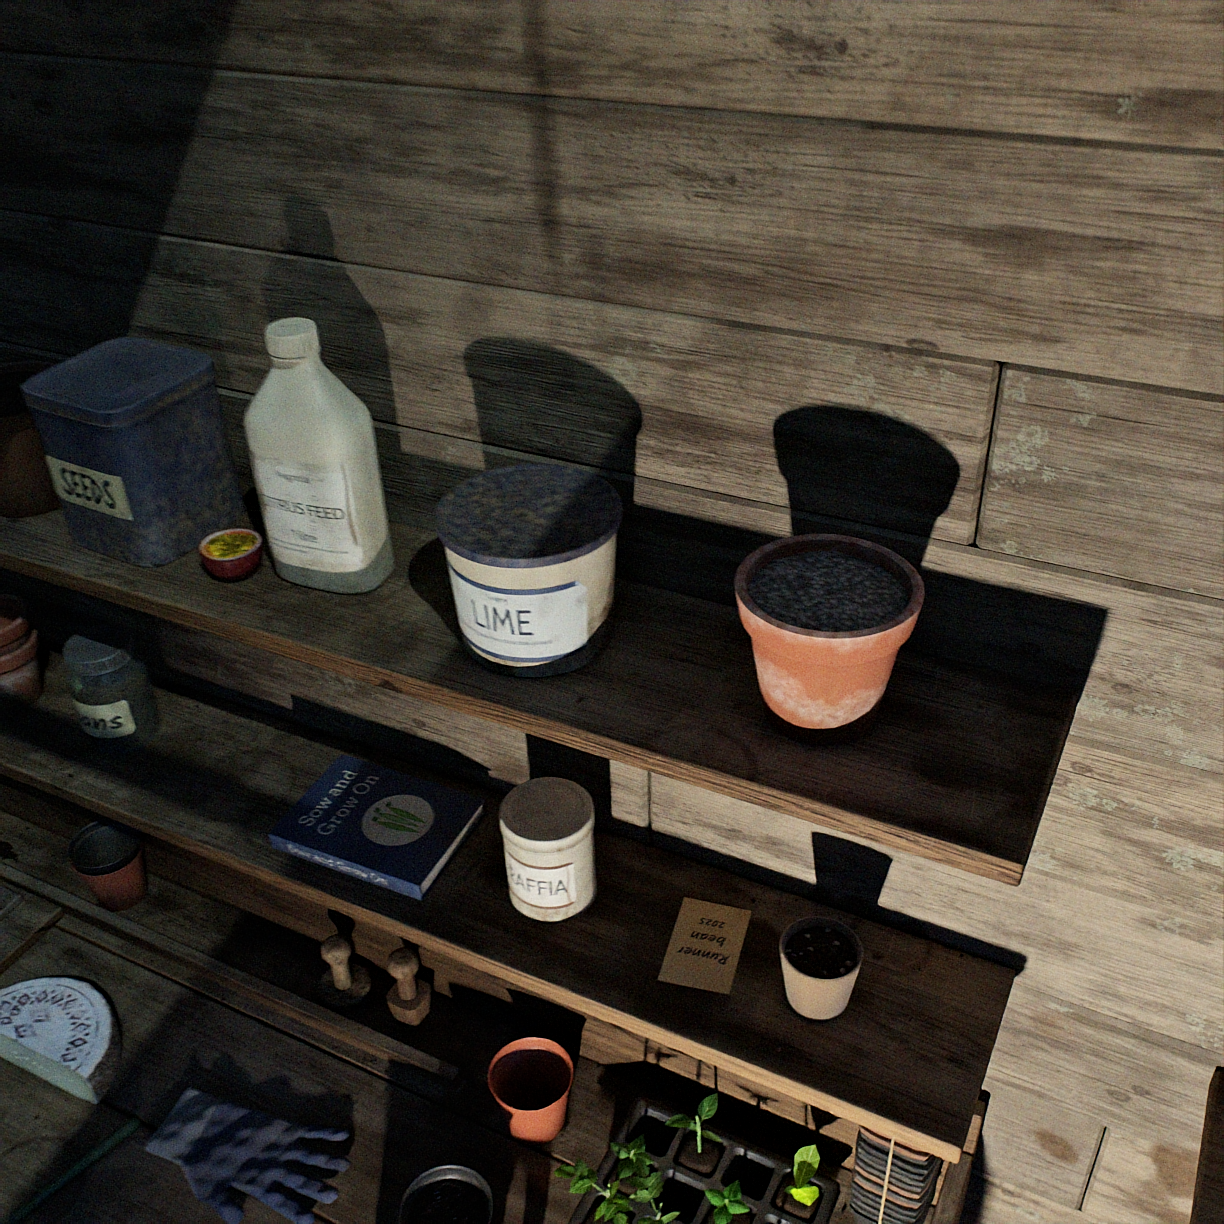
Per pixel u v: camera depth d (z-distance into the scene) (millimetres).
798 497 992
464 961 1197
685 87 860
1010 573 939
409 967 1480
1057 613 938
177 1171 1404
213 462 1178
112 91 1100
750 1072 1077
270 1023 1561
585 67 886
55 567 1172
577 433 1060
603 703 973
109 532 1160
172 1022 1568
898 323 877
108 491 1126
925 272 850
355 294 1093
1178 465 839
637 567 1106
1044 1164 1271
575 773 1290
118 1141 1426
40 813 1845
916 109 798
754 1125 1413
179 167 1110
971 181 805
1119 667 937
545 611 961
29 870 1791
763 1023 1106
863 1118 1037
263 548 1182
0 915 1685
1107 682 949
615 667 1009
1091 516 887
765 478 997
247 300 1157
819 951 1094
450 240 1016
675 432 1013
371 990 1586
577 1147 1406
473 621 991
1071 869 1057
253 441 1051
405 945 1560
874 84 802
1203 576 872
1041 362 845
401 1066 1496
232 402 1237
